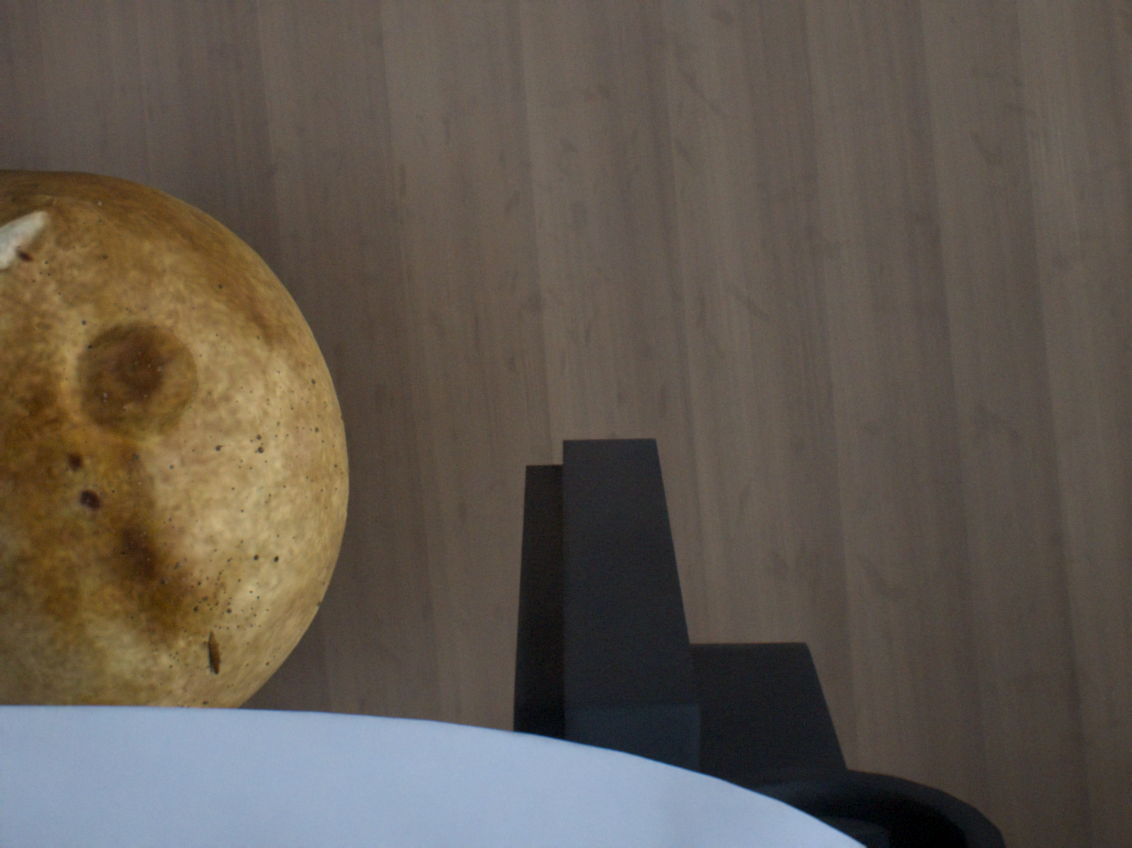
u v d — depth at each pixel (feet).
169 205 0.543
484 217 0.584
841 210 0.540
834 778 0.258
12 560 0.484
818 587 0.544
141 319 0.502
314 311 0.608
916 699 0.533
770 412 0.549
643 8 0.562
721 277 0.554
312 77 0.607
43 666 0.492
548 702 0.273
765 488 0.550
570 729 0.261
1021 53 0.519
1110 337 0.511
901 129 0.532
